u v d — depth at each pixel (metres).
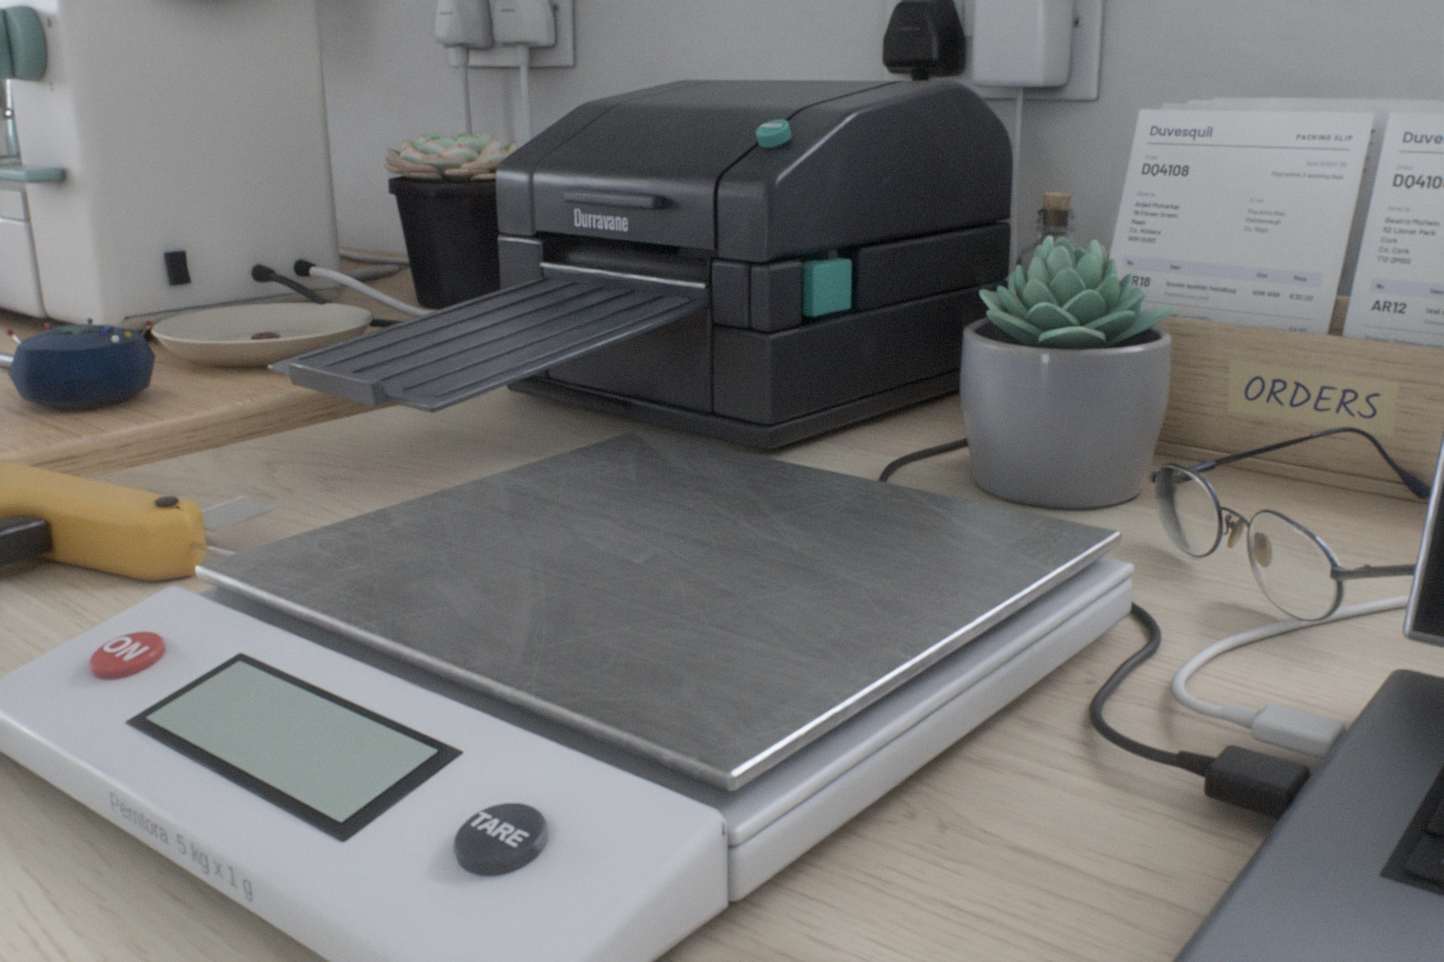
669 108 0.691
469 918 0.262
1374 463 0.566
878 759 0.323
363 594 0.382
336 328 0.850
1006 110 0.844
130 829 0.317
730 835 0.283
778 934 0.288
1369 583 0.474
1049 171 0.835
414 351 0.591
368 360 0.586
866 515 0.442
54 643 0.437
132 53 0.800
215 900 0.302
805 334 0.624
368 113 1.243
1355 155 0.585
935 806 0.337
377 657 0.366
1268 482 0.585
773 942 0.286
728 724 0.305
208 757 0.321
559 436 0.669
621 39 1.030
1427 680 0.365
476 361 0.566
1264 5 0.735
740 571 0.396
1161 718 0.380
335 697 0.336
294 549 0.418
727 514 0.445
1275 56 0.737
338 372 0.549
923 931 0.289
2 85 1.049
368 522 0.441
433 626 0.360
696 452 0.515
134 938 0.290
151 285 0.834
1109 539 0.419
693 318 0.634
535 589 0.384
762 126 0.615
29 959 0.283
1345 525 0.531
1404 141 0.572
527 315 0.630
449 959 0.253
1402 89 0.701
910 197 0.664
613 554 0.410
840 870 0.311
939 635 0.351
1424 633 0.374
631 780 0.292
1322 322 0.590
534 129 1.111
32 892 0.306
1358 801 0.307
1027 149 0.841
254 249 0.879
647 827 0.278
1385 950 0.256
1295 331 0.578
